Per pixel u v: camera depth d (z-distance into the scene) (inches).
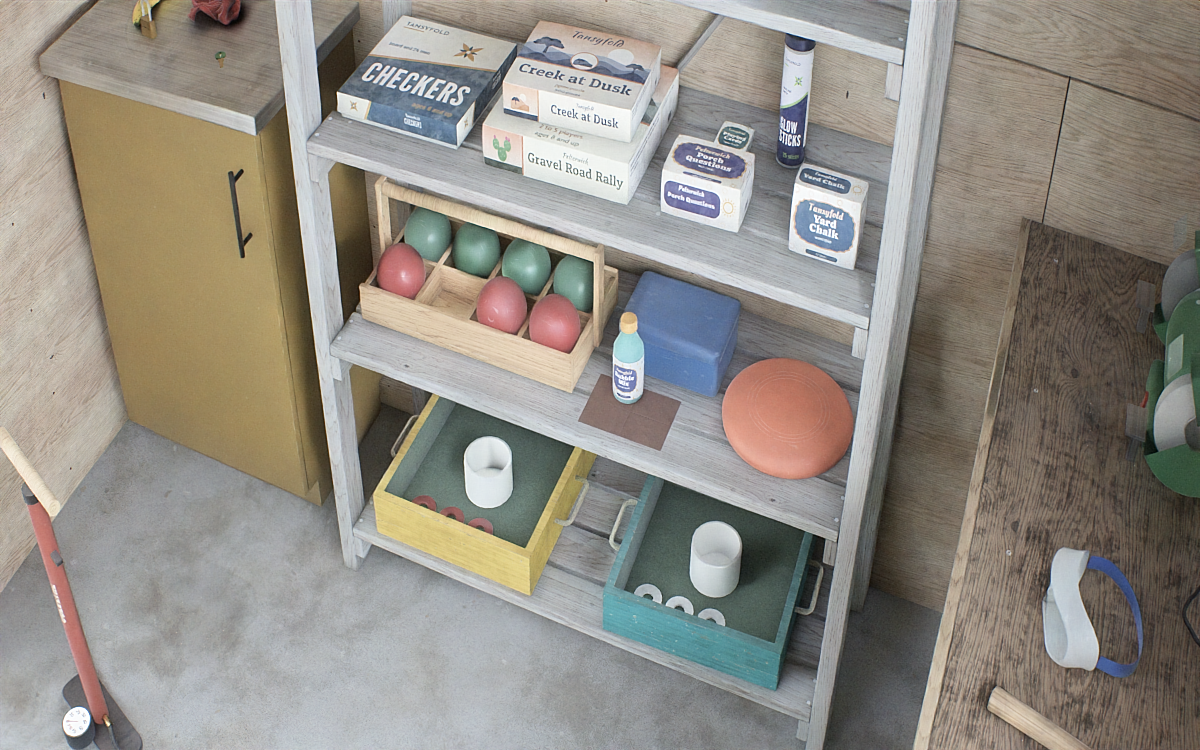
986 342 103.38
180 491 128.55
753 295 110.74
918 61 74.95
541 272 108.93
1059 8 87.44
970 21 90.83
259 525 125.86
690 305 106.07
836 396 102.74
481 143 97.65
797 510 96.91
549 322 103.60
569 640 117.57
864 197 86.07
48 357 120.42
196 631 117.47
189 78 104.08
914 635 117.82
